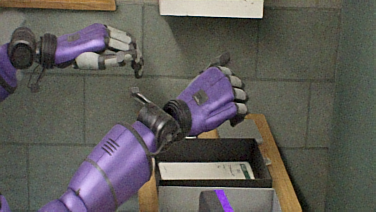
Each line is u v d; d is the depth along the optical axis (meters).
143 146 1.885
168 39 2.595
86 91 2.618
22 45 2.272
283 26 2.617
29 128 2.636
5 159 2.658
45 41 2.300
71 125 2.646
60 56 2.301
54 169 2.683
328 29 2.634
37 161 2.670
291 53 2.645
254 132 2.481
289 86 2.677
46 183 2.694
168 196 2.018
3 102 2.603
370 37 2.284
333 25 2.632
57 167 2.682
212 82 2.104
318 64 2.665
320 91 2.692
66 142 2.661
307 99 2.695
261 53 2.636
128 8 2.555
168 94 2.646
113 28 2.374
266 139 2.490
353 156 2.439
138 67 2.347
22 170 2.674
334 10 2.618
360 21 2.384
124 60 2.291
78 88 2.613
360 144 2.368
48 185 2.697
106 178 1.837
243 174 2.243
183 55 2.614
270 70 2.655
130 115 2.655
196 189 2.018
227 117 2.085
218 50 2.620
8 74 2.302
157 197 2.107
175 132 1.991
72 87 2.610
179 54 2.612
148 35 2.585
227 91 2.098
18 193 2.695
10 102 2.606
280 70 2.658
